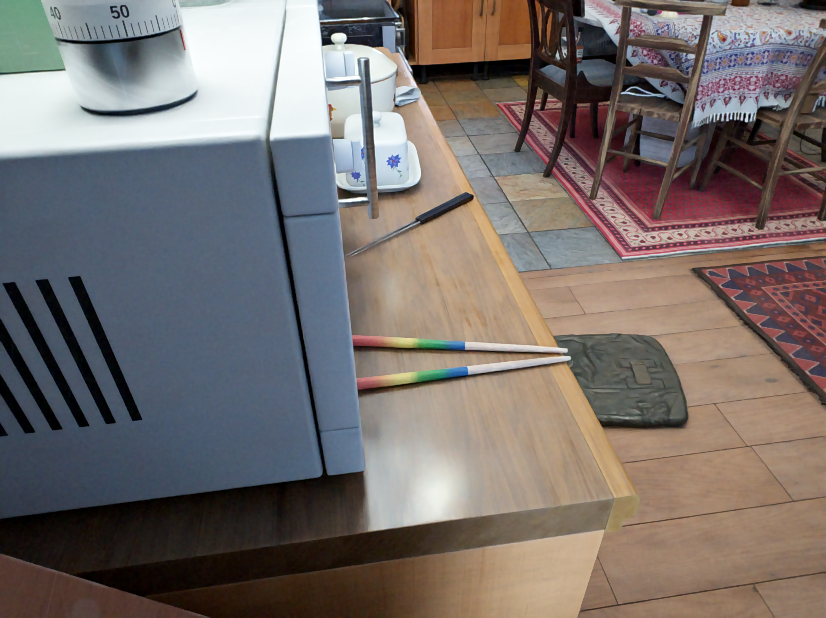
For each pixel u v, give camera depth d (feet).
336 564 1.390
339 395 1.241
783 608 4.102
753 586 4.231
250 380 1.181
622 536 4.574
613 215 8.782
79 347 1.073
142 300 1.034
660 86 8.169
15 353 1.062
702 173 9.910
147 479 1.312
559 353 1.810
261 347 1.134
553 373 1.736
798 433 5.359
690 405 5.668
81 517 1.378
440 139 3.290
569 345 6.280
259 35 1.446
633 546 4.504
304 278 1.054
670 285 7.304
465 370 1.719
